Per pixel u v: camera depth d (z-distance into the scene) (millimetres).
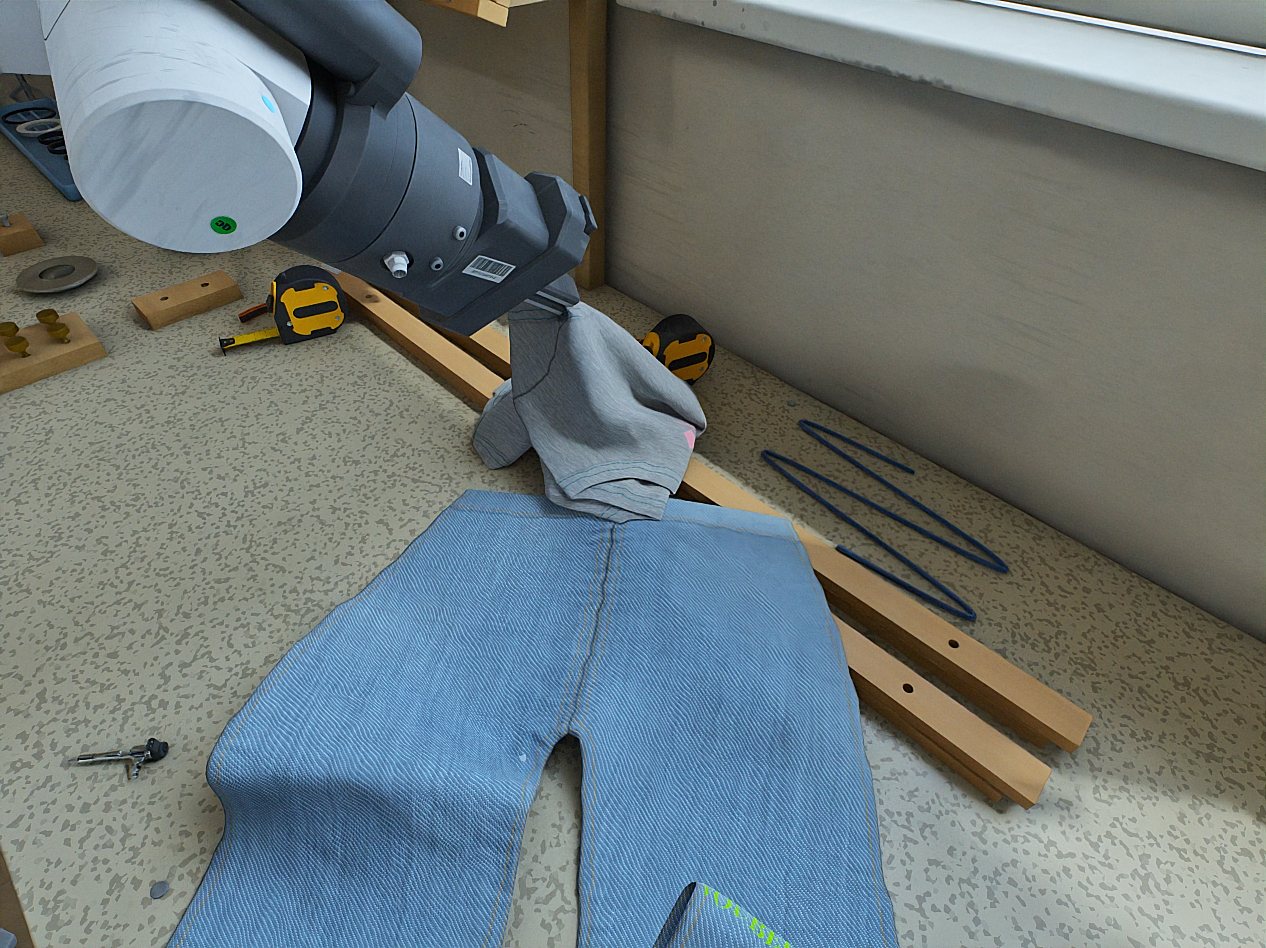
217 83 203
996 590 471
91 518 490
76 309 679
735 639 410
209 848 342
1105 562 492
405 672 394
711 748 376
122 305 687
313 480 524
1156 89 326
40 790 358
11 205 835
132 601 442
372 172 273
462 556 472
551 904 329
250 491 513
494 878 316
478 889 315
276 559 469
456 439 562
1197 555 460
